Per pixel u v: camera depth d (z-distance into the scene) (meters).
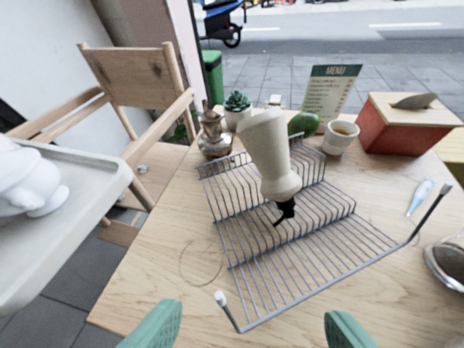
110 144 0.933
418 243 0.263
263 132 0.205
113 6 0.776
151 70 0.504
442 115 0.322
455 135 0.626
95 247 1.014
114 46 0.917
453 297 0.220
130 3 0.754
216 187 0.357
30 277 0.211
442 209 0.296
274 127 0.204
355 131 0.360
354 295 0.228
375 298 0.224
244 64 2.827
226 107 0.467
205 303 0.232
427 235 0.270
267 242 0.279
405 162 0.368
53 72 0.658
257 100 2.030
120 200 0.559
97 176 0.338
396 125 0.326
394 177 0.345
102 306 0.238
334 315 0.073
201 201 0.337
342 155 0.393
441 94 1.853
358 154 0.391
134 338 0.057
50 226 0.274
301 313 0.219
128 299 0.241
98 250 1.001
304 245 0.272
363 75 2.278
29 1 0.573
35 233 0.267
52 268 0.232
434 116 0.322
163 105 0.596
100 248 1.008
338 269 0.225
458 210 0.293
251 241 0.281
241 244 0.253
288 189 0.230
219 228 0.299
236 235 0.268
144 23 0.802
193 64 1.001
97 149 0.867
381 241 0.269
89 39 0.764
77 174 0.345
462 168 0.559
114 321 0.226
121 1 0.755
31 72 0.600
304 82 2.255
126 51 0.480
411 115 0.328
